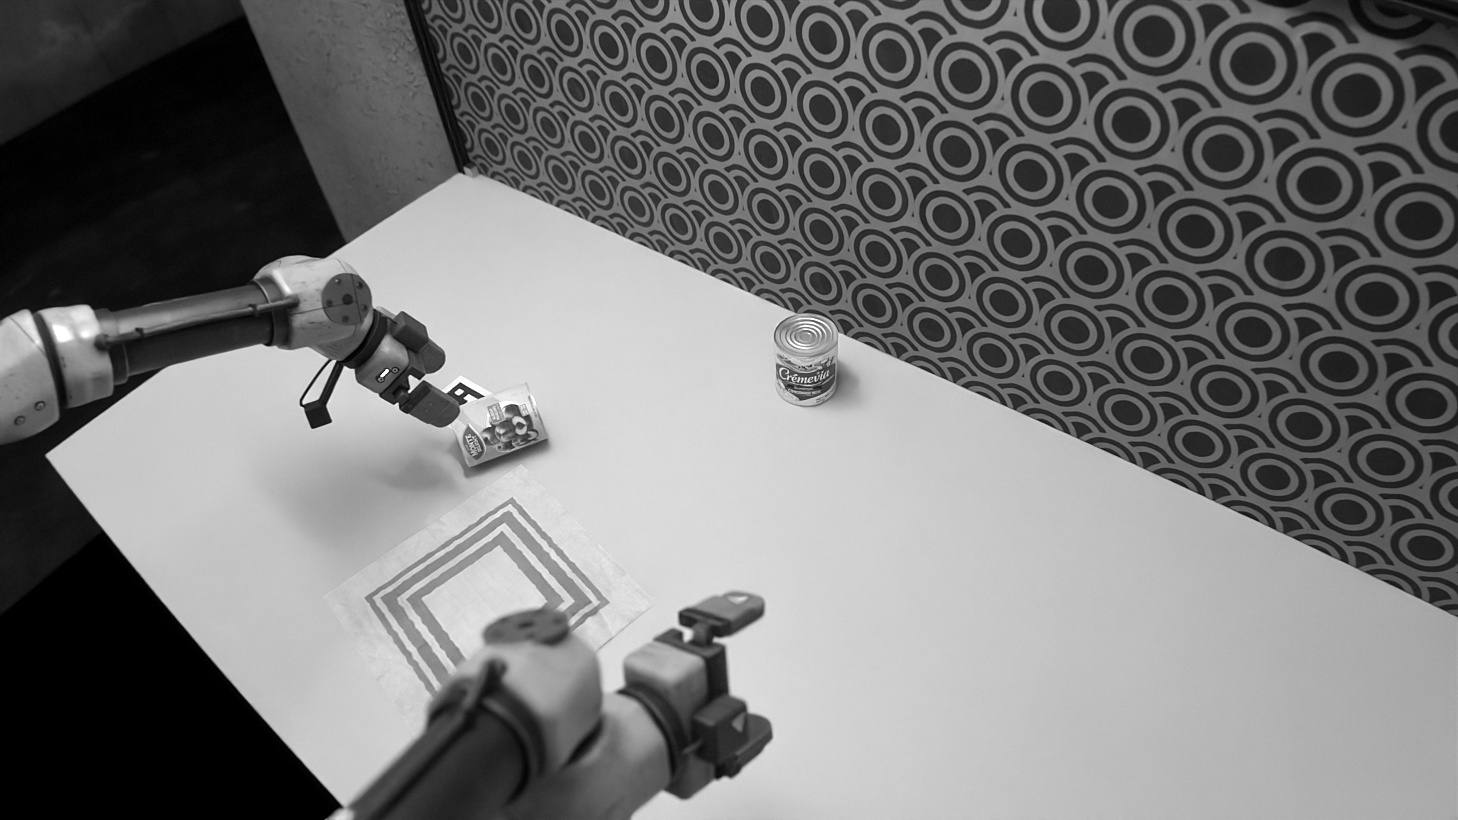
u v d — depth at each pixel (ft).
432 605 3.090
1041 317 3.165
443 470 3.525
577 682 1.531
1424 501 2.610
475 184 4.965
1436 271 2.179
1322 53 2.046
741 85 3.360
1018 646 2.852
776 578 3.086
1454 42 1.829
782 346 3.475
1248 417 2.865
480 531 3.303
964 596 2.990
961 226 3.132
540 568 3.169
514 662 1.464
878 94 2.995
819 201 3.494
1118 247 2.786
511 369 3.902
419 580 3.166
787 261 3.845
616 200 4.363
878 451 3.448
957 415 3.549
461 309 4.211
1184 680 2.725
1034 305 3.151
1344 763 2.489
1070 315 3.078
